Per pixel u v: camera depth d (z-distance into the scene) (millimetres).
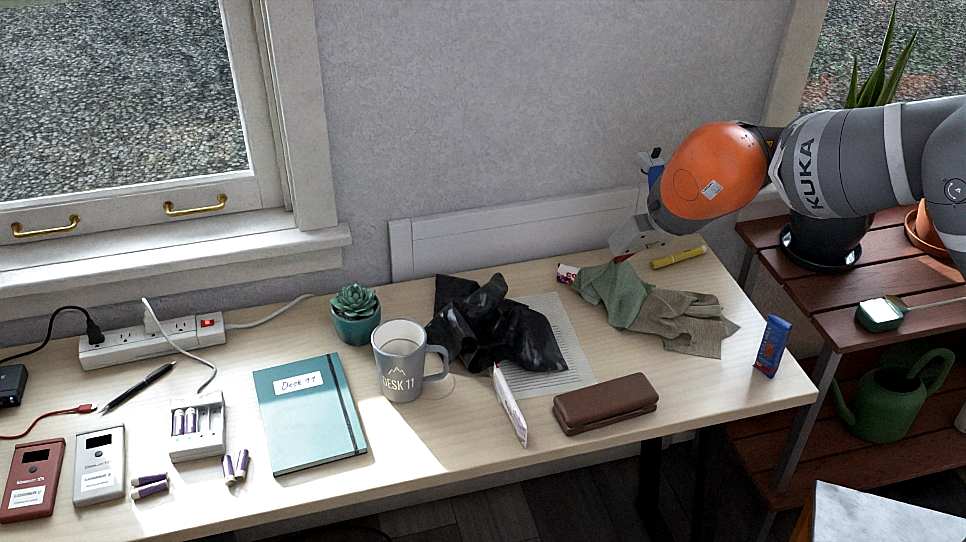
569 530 2030
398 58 1333
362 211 1498
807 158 1046
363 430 1315
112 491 1205
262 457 1273
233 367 1411
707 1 1418
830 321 1504
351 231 1519
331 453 1265
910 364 2037
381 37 1303
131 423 1318
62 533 1170
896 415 1823
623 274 1535
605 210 1628
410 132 1423
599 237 1668
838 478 1818
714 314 1480
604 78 1459
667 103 1529
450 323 1384
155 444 1288
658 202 1288
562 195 1594
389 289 1565
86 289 1430
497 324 1437
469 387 1386
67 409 1337
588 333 1486
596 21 1385
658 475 1978
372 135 1407
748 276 1753
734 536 2025
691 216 1255
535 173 1548
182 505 1207
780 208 1759
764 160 1207
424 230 1539
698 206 1223
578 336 1480
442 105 1407
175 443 1258
